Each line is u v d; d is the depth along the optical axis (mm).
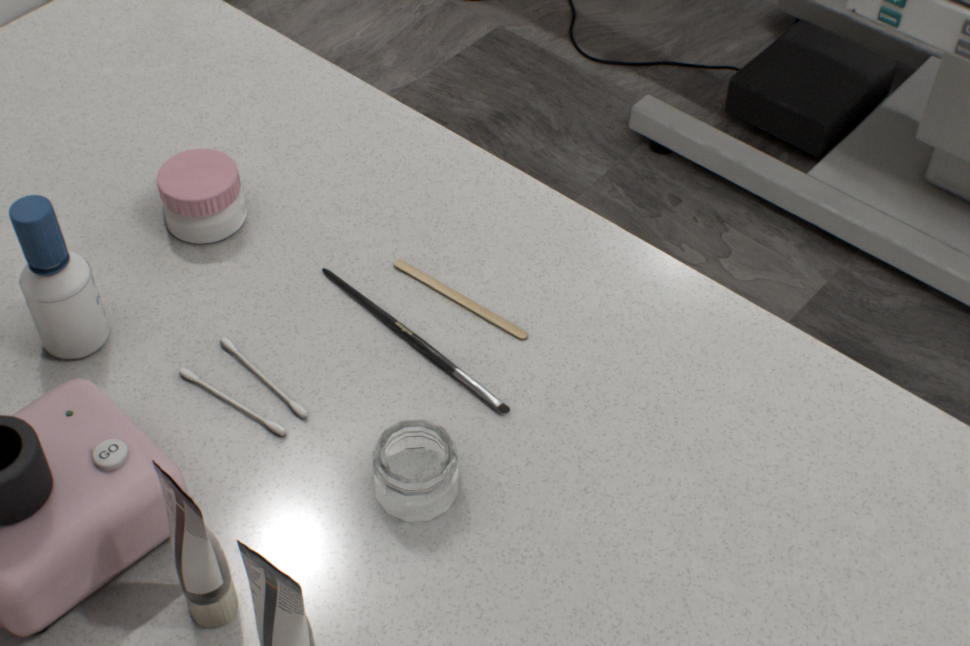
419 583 587
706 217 2066
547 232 745
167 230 746
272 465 632
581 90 2291
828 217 1988
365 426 649
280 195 767
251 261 729
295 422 650
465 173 781
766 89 2132
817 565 594
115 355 681
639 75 2321
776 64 2179
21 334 691
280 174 780
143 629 571
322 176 778
